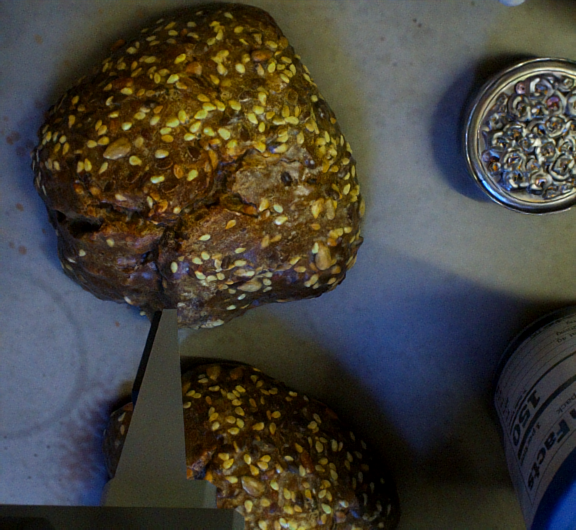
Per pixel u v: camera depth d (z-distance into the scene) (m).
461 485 0.317
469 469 0.315
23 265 0.301
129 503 0.122
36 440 0.320
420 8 0.271
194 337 0.306
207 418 0.282
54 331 0.308
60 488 0.326
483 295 0.296
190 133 0.245
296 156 0.253
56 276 0.302
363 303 0.299
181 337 0.306
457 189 0.286
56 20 0.277
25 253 0.300
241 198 0.253
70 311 0.305
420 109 0.280
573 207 0.269
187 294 0.271
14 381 0.314
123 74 0.253
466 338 0.301
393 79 0.277
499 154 0.264
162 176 0.246
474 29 0.272
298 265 0.270
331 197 0.263
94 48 0.279
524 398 0.256
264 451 0.280
